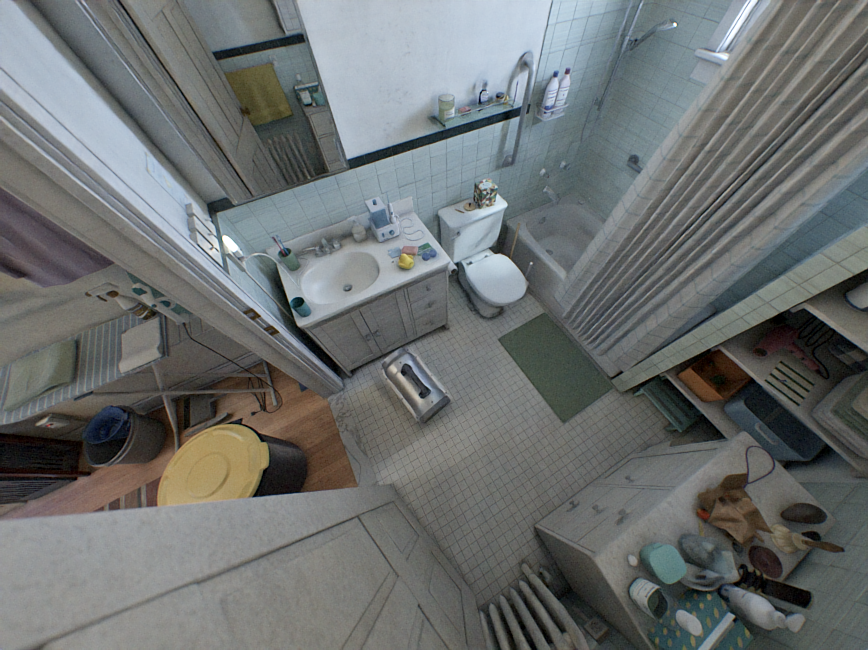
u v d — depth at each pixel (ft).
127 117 2.896
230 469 4.178
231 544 1.316
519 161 6.218
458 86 4.388
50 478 5.403
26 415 3.619
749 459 3.347
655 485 3.727
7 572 0.675
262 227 4.571
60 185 1.904
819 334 4.299
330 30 3.219
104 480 5.801
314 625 1.391
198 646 0.903
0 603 0.632
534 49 4.511
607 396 6.510
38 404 3.684
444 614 2.953
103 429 5.617
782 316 4.333
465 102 4.637
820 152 2.569
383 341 6.287
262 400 6.575
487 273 6.532
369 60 3.605
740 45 2.702
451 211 6.002
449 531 5.298
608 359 6.547
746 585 2.699
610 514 3.721
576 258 8.279
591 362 6.908
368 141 4.369
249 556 1.354
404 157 4.841
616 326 5.570
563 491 5.588
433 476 5.759
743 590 2.576
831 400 3.660
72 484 5.769
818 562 2.829
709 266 3.915
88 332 4.226
